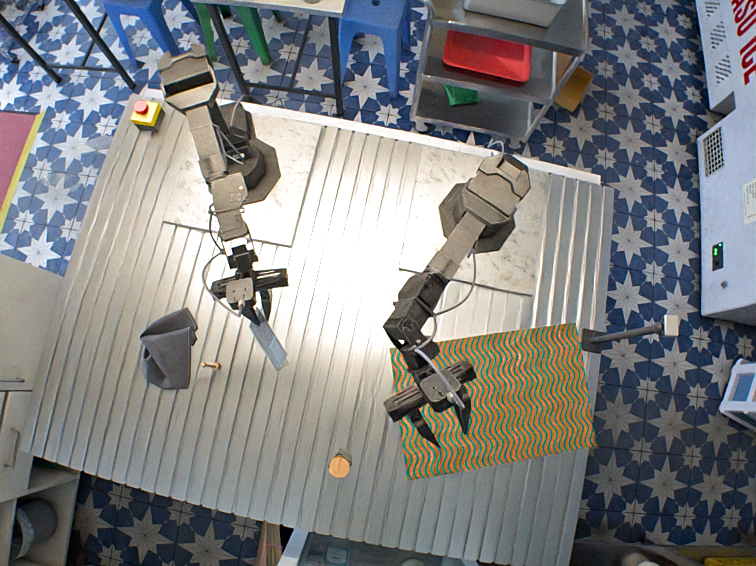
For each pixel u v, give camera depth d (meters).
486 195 0.765
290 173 1.202
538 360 1.142
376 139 1.250
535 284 1.183
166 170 1.218
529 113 2.125
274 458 1.072
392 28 1.853
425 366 0.667
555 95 1.739
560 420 1.113
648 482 1.942
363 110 2.264
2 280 1.212
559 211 1.241
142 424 1.074
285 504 1.062
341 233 1.191
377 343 1.137
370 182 1.225
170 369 1.080
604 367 2.045
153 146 1.224
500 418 1.109
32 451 1.045
